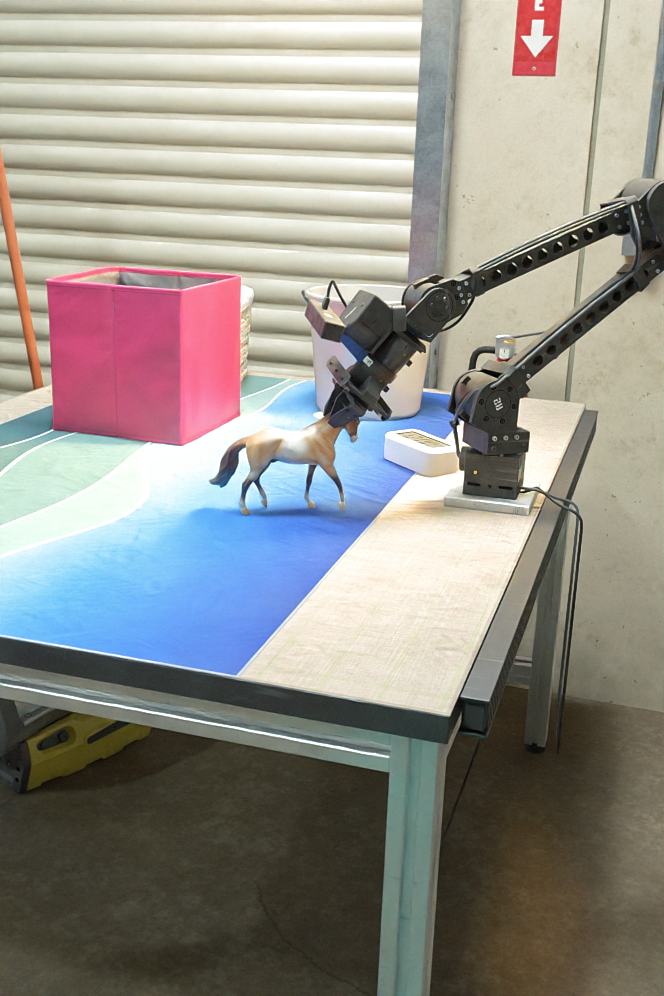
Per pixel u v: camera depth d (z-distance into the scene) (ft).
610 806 8.176
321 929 6.788
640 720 9.435
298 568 4.787
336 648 4.045
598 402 9.036
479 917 6.945
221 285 6.865
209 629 4.158
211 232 9.429
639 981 6.464
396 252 9.021
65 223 9.814
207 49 9.033
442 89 8.422
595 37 8.310
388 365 5.323
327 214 9.104
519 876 7.350
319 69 8.782
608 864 7.510
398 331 5.284
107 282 7.320
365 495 5.824
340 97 8.800
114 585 4.536
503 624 4.326
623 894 7.213
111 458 6.330
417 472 6.271
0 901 6.940
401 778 3.749
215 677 3.819
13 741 7.751
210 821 7.820
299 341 9.478
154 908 6.922
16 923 6.752
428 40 8.356
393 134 8.752
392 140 8.763
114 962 6.461
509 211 8.836
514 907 7.049
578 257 8.784
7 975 6.337
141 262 9.706
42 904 6.925
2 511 5.377
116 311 6.527
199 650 3.984
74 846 7.496
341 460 6.456
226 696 3.827
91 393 6.725
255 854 7.477
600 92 8.426
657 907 7.102
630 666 9.569
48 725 8.213
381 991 4.016
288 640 4.096
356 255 9.120
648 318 8.742
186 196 9.403
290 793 8.190
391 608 4.413
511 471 5.630
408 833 3.843
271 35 8.823
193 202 9.406
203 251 9.497
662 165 8.410
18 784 8.009
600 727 9.295
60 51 9.414
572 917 6.978
